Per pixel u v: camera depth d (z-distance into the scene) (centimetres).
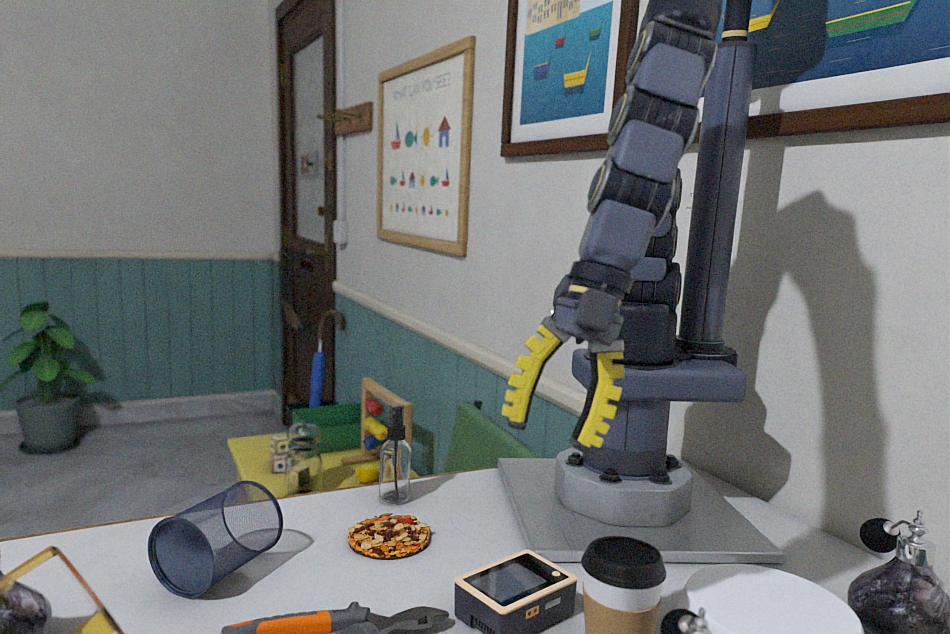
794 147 93.4
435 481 98.6
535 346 52.1
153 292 391.5
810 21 89.9
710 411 108.1
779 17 93.9
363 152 255.6
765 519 91.8
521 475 98.2
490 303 171.3
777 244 96.1
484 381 174.4
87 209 372.7
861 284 85.8
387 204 232.8
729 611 59.8
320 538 81.7
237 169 398.3
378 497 92.8
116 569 74.3
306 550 78.9
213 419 409.3
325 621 63.4
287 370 395.3
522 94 152.3
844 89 86.2
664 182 51.4
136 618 66.2
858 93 84.6
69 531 82.0
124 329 389.1
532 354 52.2
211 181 394.0
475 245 177.4
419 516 87.9
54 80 357.6
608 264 51.4
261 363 422.2
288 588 71.5
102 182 373.3
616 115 53.0
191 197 391.4
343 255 285.4
